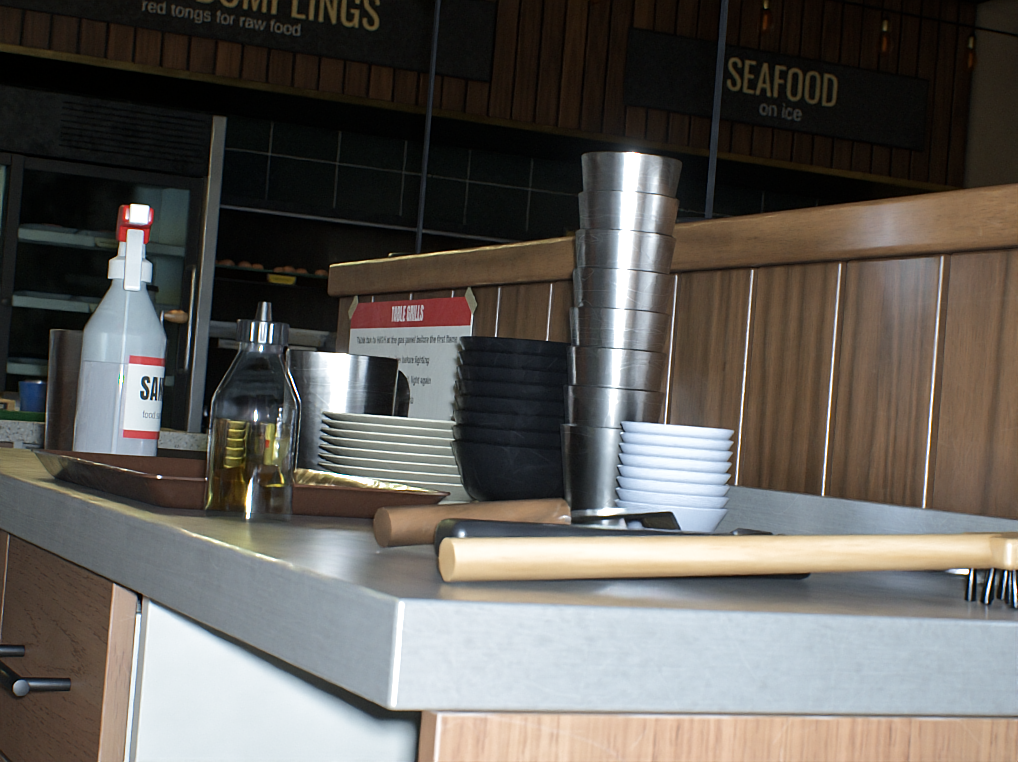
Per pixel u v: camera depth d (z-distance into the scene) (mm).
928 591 1066
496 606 803
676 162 1440
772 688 859
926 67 8601
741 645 852
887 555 957
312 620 874
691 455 1327
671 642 837
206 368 7820
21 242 7463
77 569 1397
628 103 7959
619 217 1424
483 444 1509
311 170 8169
